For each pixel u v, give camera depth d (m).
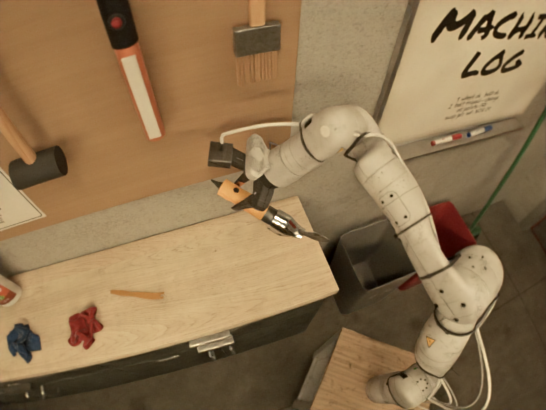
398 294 1.838
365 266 1.927
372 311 1.790
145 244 1.016
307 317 1.307
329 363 1.016
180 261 0.989
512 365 1.580
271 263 0.989
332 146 0.500
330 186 1.150
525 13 0.672
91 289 0.934
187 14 0.489
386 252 1.685
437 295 0.451
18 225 0.748
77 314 0.877
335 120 0.481
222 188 0.740
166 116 0.653
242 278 0.964
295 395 1.562
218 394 1.561
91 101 0.557
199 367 1.631
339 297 1.721
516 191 2.036
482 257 0.438
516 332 1.682
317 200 1.204
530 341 1.644
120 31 0.402
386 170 0.473
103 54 0.492
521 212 2.030
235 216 1.070
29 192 0.675
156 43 0.513
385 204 0.483
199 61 0.573
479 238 2.020
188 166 0.802
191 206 0.979
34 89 0.488
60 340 0.847
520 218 2.050
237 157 0.614
